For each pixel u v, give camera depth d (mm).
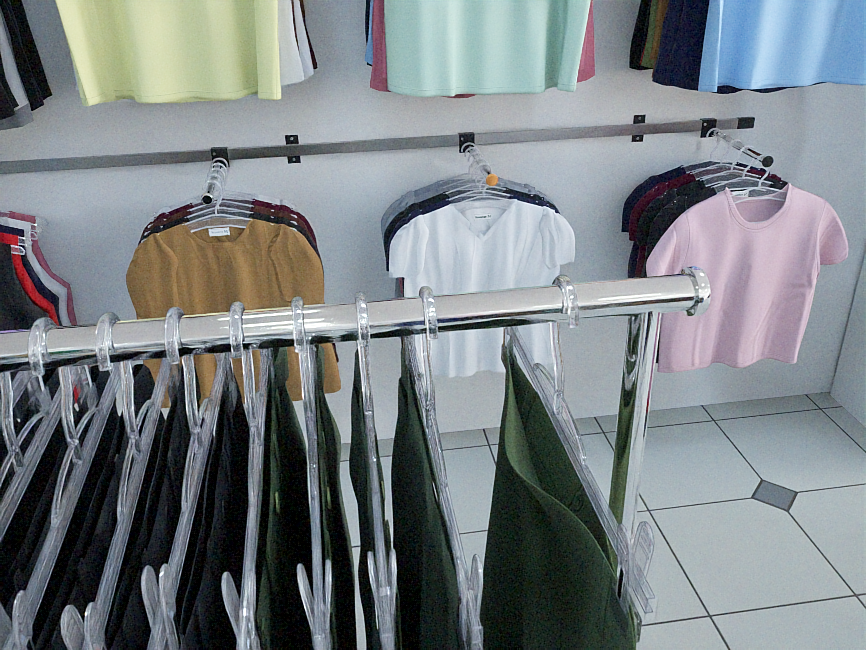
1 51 1775
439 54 1756
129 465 620
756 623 1965
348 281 2398
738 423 2722
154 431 705
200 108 2104
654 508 2347
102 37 1680
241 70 1731
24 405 2104
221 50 1687
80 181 2144
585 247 2466
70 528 586
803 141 2413
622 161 2354
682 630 1951
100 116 2076
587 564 527
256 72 1761
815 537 2227
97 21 1661
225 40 1683
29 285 2019
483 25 1753
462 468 2535
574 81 1796
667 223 2145
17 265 1990
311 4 2029
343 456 2603
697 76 1963
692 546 2205
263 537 564
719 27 1789
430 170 2278
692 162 2389
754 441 2629
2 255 1924
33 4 1934
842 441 2619
